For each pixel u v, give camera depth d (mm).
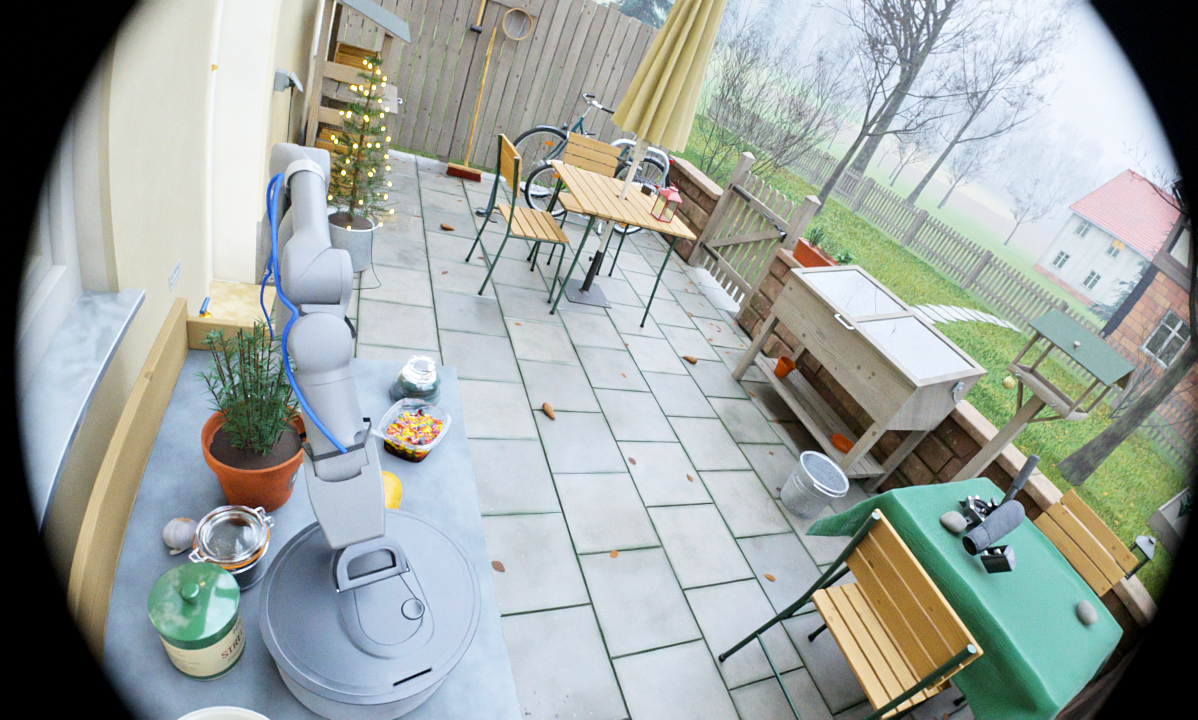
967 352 6870
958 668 1122
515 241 4016
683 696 1657
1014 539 1799
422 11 3970
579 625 1734
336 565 594
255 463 707
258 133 2060
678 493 2444
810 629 2076
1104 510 4429
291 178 601
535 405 2559
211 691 548
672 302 4226
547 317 3281
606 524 2132
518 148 4978
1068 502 2056
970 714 1973
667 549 2148
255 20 1795
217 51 1799
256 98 1974
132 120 759
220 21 1735
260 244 2365
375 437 965
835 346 2862
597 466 2383
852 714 1809
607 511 2190
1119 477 5386
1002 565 1487
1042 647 1358
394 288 2899
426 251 3384
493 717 664
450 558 687
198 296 1390
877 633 1582
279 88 2056
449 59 4276
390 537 637
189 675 538
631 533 2144
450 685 677
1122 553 1835
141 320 962
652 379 3164
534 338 3033
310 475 562
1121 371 1833
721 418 3108
